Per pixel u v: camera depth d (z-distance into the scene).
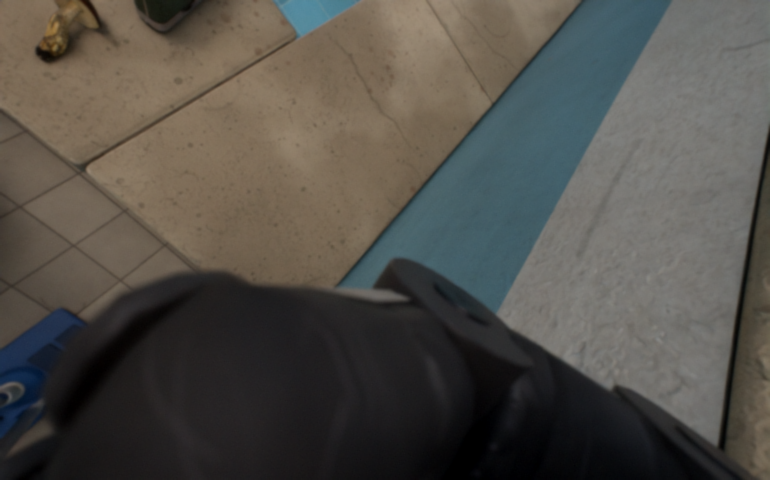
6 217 0.855
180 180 0.333
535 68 0.624
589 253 0.185
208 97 0.355
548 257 0.205
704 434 0.102
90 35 0.309
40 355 0.829
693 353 0.118
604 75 0.371
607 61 0.398
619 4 0.571
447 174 0.479
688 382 0.113
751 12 0.270
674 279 0.143
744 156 0.168
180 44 0.346
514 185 0.311
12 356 0.815
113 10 0.320
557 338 0.158
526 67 0.686
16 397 0.783
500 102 0.601
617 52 0.399
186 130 0.341
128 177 0.312
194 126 0.345
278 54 0.401
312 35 0.427
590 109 0.327
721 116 0.201
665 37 0.341
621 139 0.251
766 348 0.105
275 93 0.394
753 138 0.173
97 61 0.309
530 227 0.242
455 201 0.379
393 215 0.465
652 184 0.194
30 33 0.289
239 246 0.356
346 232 0.424
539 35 0.706
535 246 0.222
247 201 0.365
